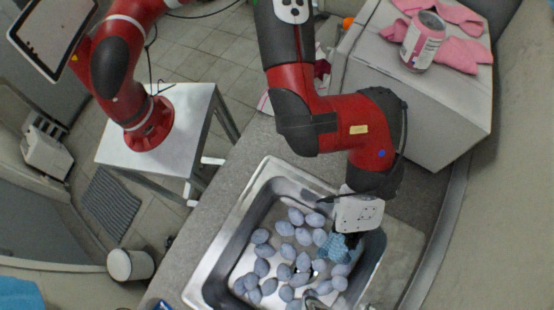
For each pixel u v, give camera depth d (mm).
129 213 1527
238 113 1768
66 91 1660
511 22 427
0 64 859
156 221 1506
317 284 678
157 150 689
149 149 684
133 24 422
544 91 261
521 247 220
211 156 1657
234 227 593
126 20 407
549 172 212
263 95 719
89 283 881
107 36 381
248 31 2103
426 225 559
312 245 725
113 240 1450
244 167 653
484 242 324
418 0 495
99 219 1516
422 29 319
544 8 248
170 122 710
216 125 1744
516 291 184
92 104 1969
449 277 377
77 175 1682
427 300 403
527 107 317
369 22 469
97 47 380
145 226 1495
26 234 775
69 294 676
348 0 1901
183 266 562
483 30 467
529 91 317
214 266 562
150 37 2241
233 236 593
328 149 341
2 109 1222
